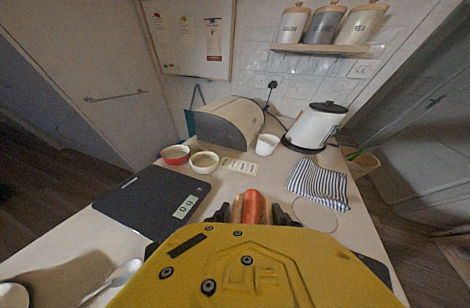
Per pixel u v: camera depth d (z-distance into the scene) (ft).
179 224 0.844
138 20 2.479
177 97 3.542
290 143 1.738
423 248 3.044
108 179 4.205
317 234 0.242
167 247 0.218
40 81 1.908
